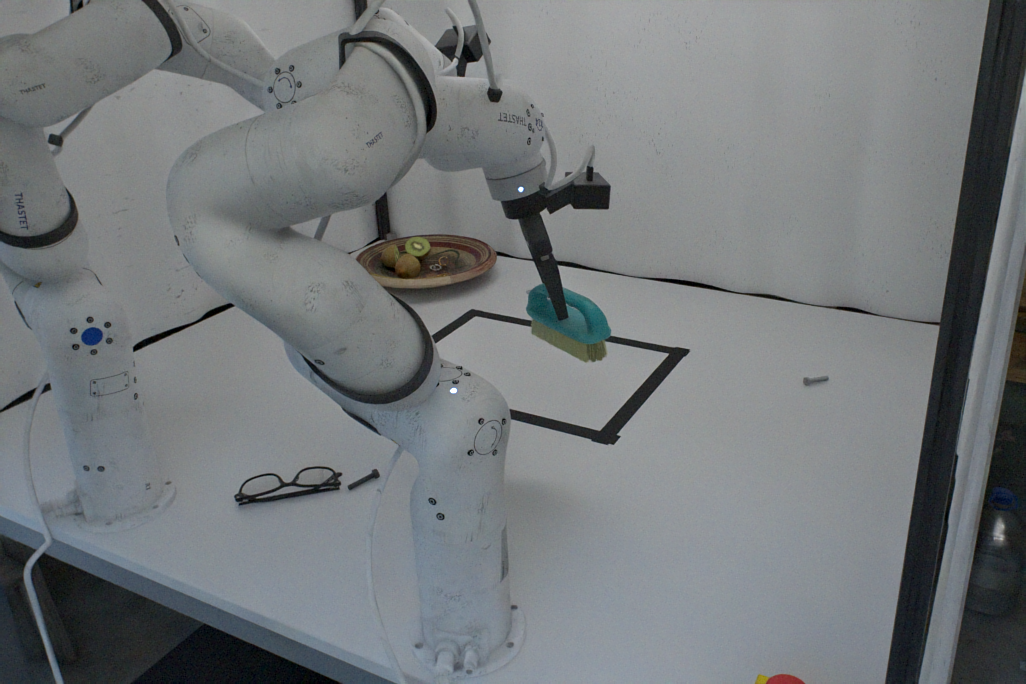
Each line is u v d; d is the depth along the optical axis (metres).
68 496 1.122
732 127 1.729
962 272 0.510
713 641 0.921
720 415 1.362
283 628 0.959
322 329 0.661
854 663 0.890
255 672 1.725
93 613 2.219
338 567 1.040
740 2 1.639
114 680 2.014
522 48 1.883
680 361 1.540
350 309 0.669
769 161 1.728
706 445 1.281
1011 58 0.457
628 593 0.991
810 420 1.344
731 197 1.779
